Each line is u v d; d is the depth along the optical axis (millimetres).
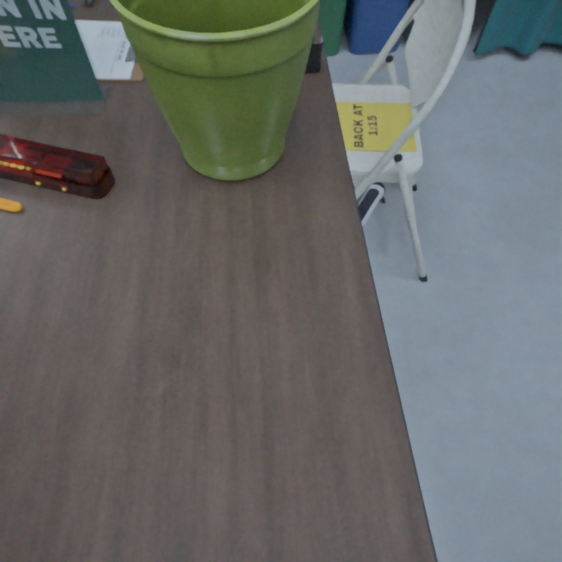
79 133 922
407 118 1395
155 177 854
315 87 993
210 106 675
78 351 666
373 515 546
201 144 760
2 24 859
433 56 1195
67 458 586
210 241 772
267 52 616
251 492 561
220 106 674
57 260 754
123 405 622
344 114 1411
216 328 682
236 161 793
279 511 549
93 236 780
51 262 752
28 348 669
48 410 620
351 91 1472
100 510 553
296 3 752
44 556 531
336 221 791
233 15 819
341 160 872
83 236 781
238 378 639
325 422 605
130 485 568
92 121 942
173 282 728
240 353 660
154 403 622
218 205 815
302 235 776
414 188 1844
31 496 564
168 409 618
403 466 575
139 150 894
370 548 528
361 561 522
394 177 1279
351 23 2287
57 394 631
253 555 526
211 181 847
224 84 641
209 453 586
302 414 611
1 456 589
